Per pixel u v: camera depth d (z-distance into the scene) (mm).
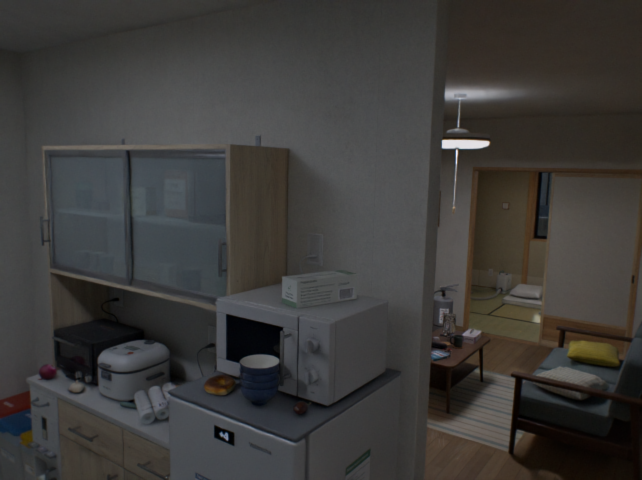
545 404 3578
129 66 2582
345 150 1945
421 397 1910
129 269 2230
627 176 5381
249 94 2175
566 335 5874
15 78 3117
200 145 1907
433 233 1852
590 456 3677
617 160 5399
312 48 1980
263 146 2161
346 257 1990
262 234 2011
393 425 1859
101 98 2733
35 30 2596
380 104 1847
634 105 4790
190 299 2025
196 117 2360
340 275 1748
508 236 8794
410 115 1788
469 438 3877
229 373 1761
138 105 2574
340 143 1954
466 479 3366
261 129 2158
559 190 5754
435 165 1809
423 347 1880
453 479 3362
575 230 5705
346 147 1941
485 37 2528
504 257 8866
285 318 1601
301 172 2067
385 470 1842
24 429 2851
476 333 4818
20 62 3131
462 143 4184
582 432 3485
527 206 8565
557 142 5698
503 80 3673
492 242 8953
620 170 5388
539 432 3563
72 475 2399
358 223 1946
